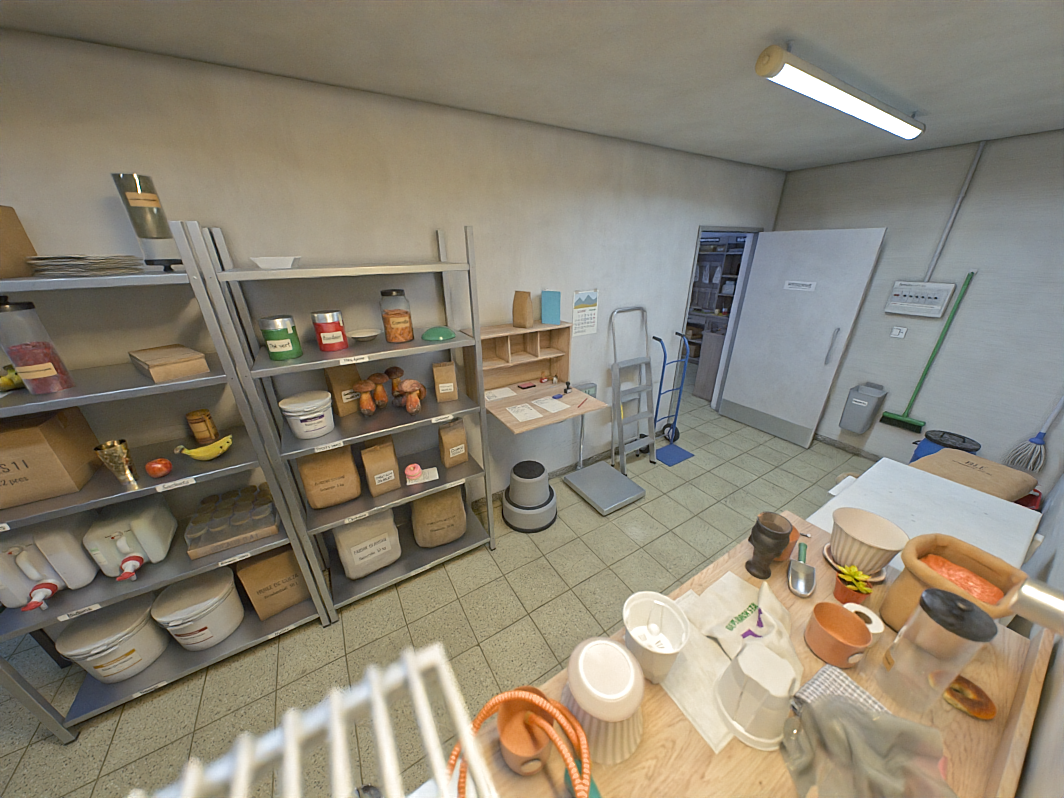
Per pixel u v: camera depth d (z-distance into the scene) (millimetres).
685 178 2742
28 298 1281
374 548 2011
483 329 2200
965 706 796
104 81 1207
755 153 2712
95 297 1368
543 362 2622
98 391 1164
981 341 2596
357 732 1478
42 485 1221
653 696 845
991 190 2410
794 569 1168
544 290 2320
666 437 3680
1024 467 2535
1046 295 2316
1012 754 682
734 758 739
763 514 1127
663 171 2607
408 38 1186
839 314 3053
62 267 1132
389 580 2027
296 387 1840
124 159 1289
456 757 723
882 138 2338
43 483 1221
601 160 2311
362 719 1520
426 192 1846
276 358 1466
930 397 2890
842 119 1984
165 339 1515
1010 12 1061
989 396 2620
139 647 1561
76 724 1502
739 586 1107
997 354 2545
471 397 2307
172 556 1536
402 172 1760
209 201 1442
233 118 1398
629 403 3328
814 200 3255
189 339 1556
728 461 3325
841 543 1128
